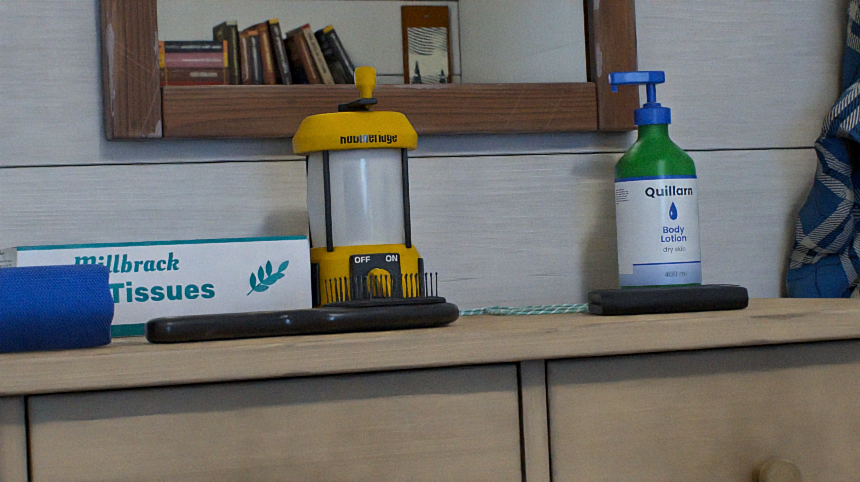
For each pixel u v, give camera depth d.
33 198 1.585
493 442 1.274
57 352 1.205
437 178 1.720
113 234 1.609
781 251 1.852
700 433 1.333
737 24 1.840
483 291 1.734
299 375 1.205
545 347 1.268
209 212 1.641
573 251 1.769
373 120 1.500
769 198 1.849
